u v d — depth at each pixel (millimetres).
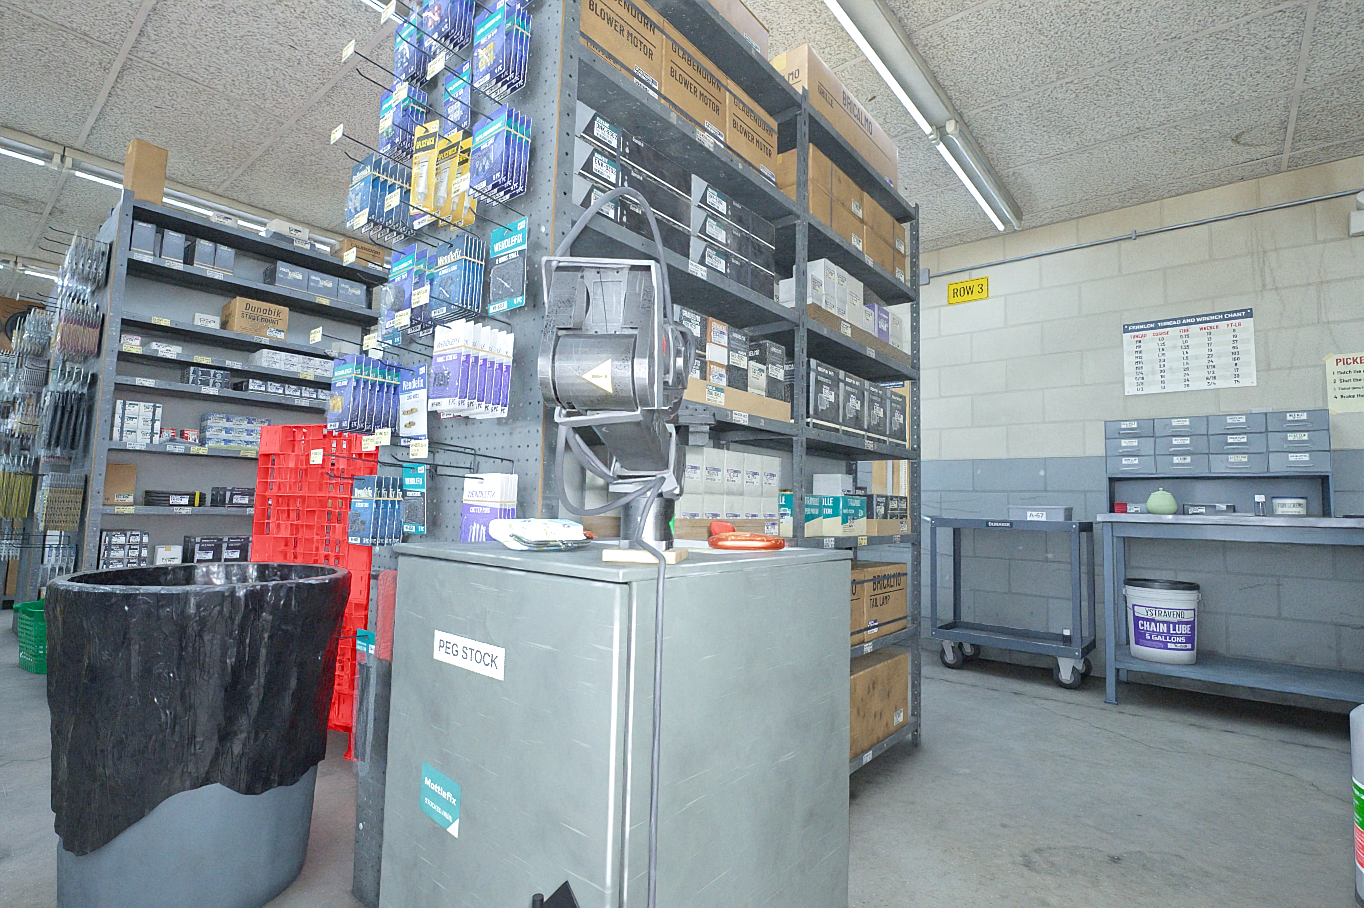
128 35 2449
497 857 704
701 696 707
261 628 1331
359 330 3863
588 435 1605
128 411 2807
